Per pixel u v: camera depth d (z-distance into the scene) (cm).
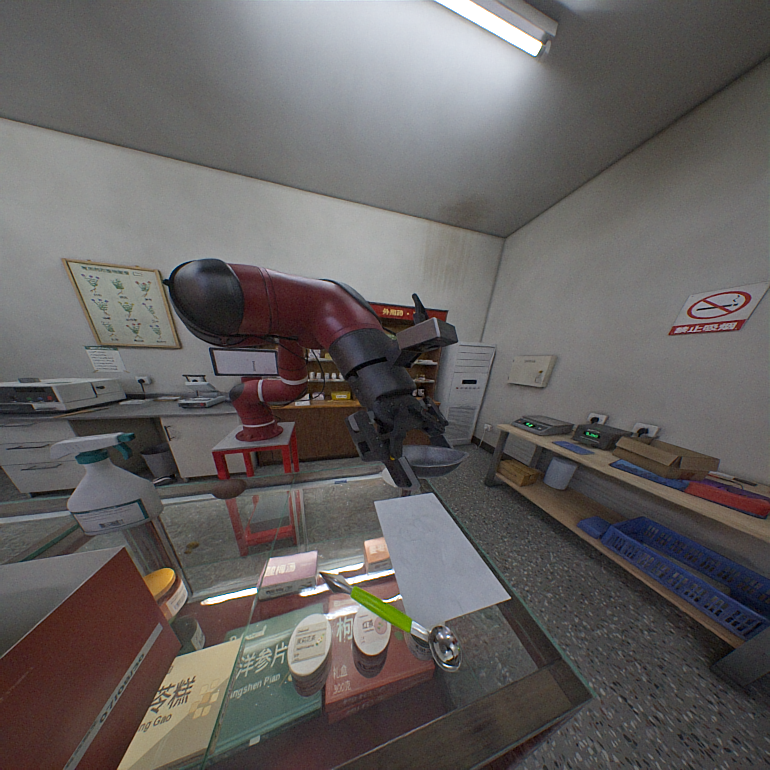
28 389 119.5
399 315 179.4
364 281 186.1
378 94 96.4
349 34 78.9
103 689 15.1
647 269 112.7
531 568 101.0
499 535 119.7
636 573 86.6
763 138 82.0
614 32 76.1
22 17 77.7
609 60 83.1
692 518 99.9
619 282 123.7
